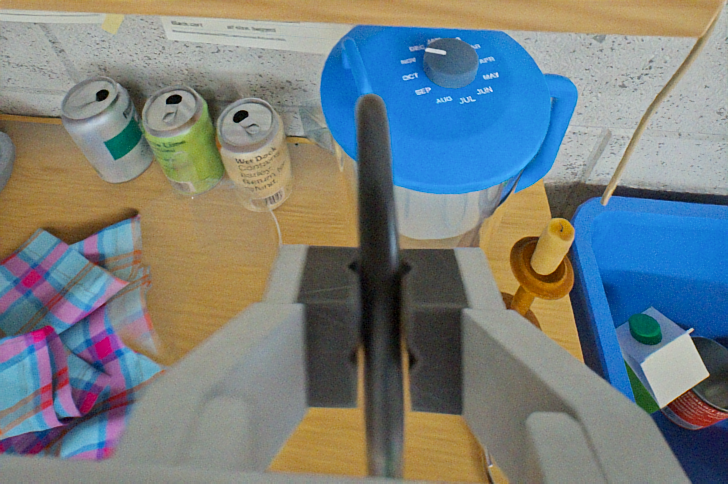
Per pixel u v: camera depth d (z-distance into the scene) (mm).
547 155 397
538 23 134
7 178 544
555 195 586
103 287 428
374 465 84
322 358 74
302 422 373
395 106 289
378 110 102
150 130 453
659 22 129
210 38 480
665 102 458
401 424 81
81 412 368
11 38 529
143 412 55
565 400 54
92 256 469
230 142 436
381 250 80
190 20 469
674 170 523
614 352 417
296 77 507
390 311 79
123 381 396
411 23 141
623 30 132
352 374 74
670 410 605
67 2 155
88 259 468
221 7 147
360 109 104
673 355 499
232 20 461
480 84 297
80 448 349
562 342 400
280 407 69
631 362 509
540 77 306
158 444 51
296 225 491
